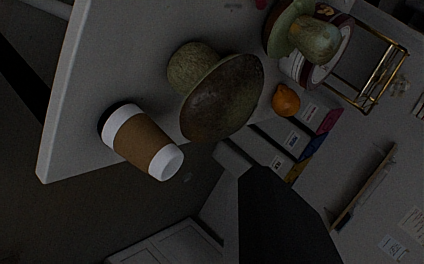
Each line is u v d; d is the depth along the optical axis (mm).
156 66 458
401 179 2497
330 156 2790
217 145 2822
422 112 2282
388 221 2584
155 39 424
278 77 811
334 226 2565
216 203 3470
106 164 508
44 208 1654
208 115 407
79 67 360
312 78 742
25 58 1095
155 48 434
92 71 378
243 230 50
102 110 431
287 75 775
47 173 421
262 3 517
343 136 2711
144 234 2856
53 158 413
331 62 781
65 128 399
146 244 2853
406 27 2333
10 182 1373
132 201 2333
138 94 466
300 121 2423
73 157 442
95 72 383
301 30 571
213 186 3424
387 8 4479
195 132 427
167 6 402
